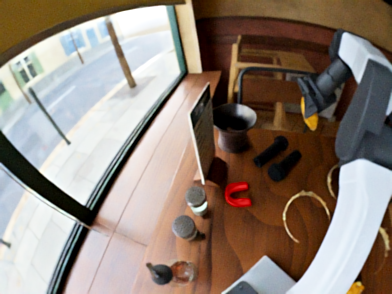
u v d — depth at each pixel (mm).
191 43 1046
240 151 466
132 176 609
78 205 434
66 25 225
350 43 153
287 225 299
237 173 420
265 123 1605
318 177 360
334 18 698
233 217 340
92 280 329
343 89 1099
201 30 1085
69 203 399
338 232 110
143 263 288
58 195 361
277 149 412
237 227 322
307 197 332
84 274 341
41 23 169
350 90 1066
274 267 232
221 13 1029
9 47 123
